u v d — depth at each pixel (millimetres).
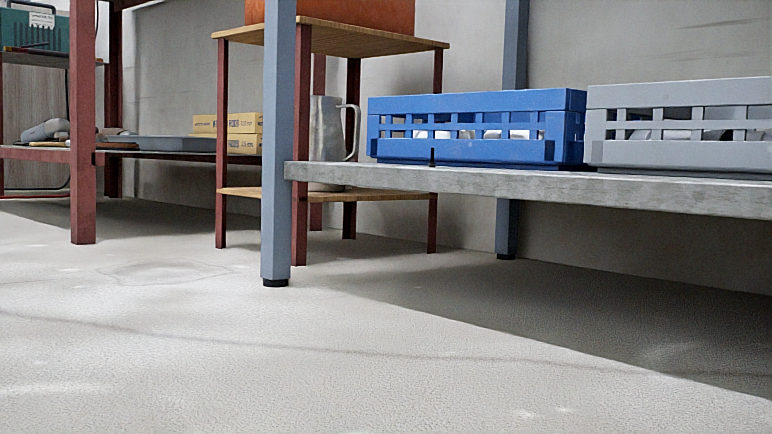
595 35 1436
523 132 1053
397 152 1178
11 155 1994
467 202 1696
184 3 2672
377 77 1911
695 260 1304
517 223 1558
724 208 645
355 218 1821
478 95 1056
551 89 969
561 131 961
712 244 1281
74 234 1577
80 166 1558
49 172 3507
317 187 1516
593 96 916
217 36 1532
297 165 1116
